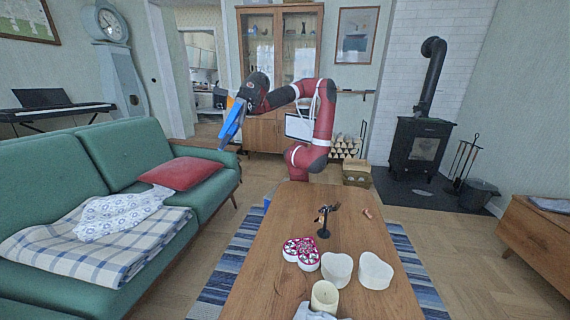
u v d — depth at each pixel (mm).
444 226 1601
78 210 939
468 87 2211
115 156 1173
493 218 1711
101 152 1105
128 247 759
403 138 2145
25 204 816
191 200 1138
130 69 2750
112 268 659
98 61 2544
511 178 1634
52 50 2119
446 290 1104
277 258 685
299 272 637
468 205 1790
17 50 1880
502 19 1848
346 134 2764
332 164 2754
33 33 1959
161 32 2857
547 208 1061
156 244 796
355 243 756
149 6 2635
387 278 572
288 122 1255
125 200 966
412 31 2104
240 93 653
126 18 2744
